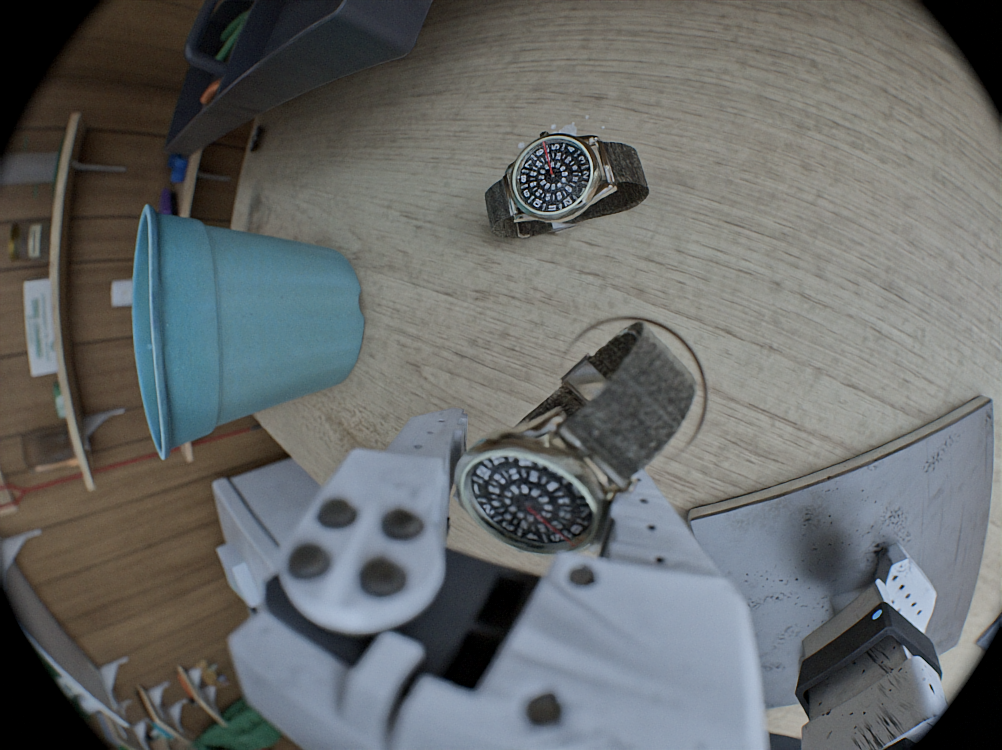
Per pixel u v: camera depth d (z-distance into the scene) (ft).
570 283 0.606
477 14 0.591
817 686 0.236
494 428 0.721
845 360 0.402
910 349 0.336
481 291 0.691
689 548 0.187
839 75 0.301
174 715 2.194
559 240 0.603
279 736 3.752
